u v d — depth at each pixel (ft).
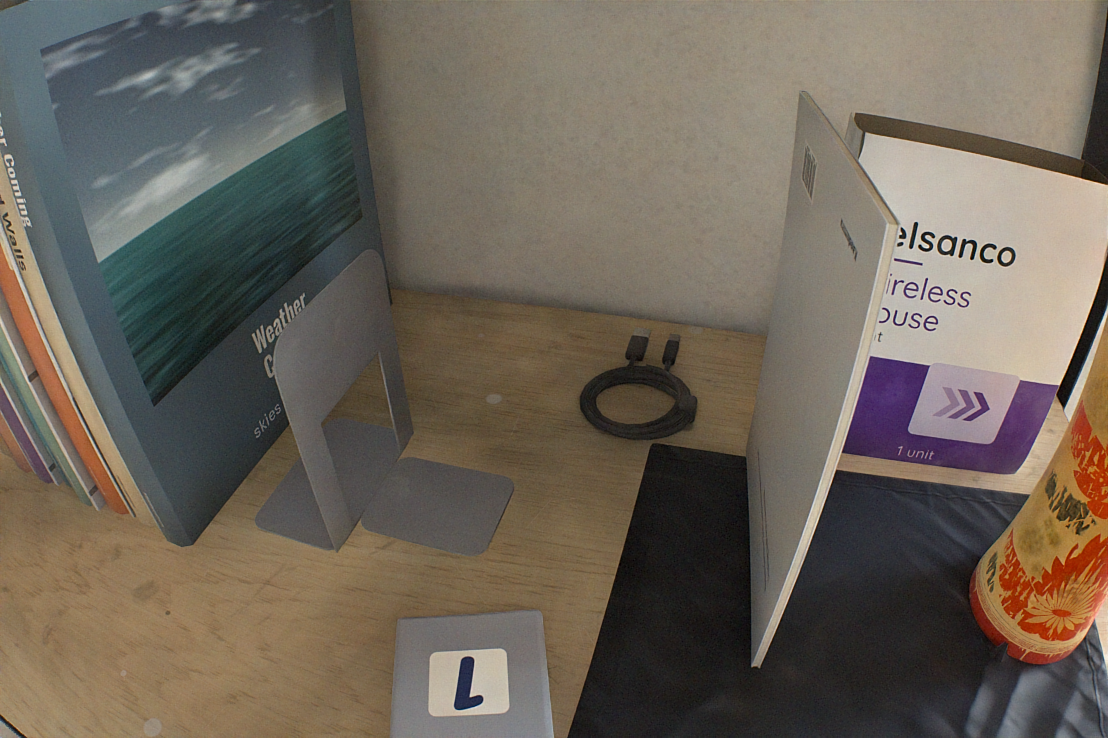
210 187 1.063
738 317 1.692
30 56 0.651
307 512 1.193
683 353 1.563
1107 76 0.985
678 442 1.319
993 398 1.078
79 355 0.879
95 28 0.743
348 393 1.490
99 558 1.087
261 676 0.912
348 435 1.367
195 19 0.930
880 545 1.063
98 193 0.827
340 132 1.423
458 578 1.074
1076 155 1.159
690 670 0.910
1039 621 0.785
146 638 0.952
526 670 0.812
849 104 1.306
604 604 1.021
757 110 1.384
